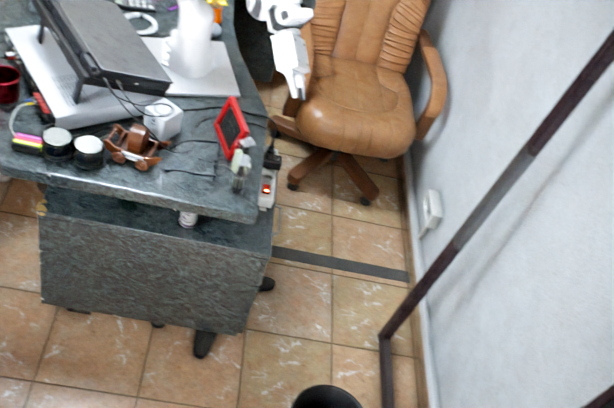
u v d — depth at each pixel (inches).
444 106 116.75
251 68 134.00
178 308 90.42
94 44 75.31
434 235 109.08
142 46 81.87
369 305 108.22
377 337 104.40
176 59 87.27
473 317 89.15
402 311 97.94
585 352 64.11
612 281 62.28
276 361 97.03
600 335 62.42
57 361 88.70
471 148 101.28
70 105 76.30
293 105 110.88
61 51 82.20
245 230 83.33
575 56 76.90
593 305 64.36
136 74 75.59
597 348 62.47
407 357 103.32
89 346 91.26
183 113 84.21
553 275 72.24
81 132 77.53
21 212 103.16
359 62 122.41
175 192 75.02
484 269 88.80
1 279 94.65
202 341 95.24
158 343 94.18
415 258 113.05
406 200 125.70
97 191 73.80
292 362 97.59
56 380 86.95
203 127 83.41
